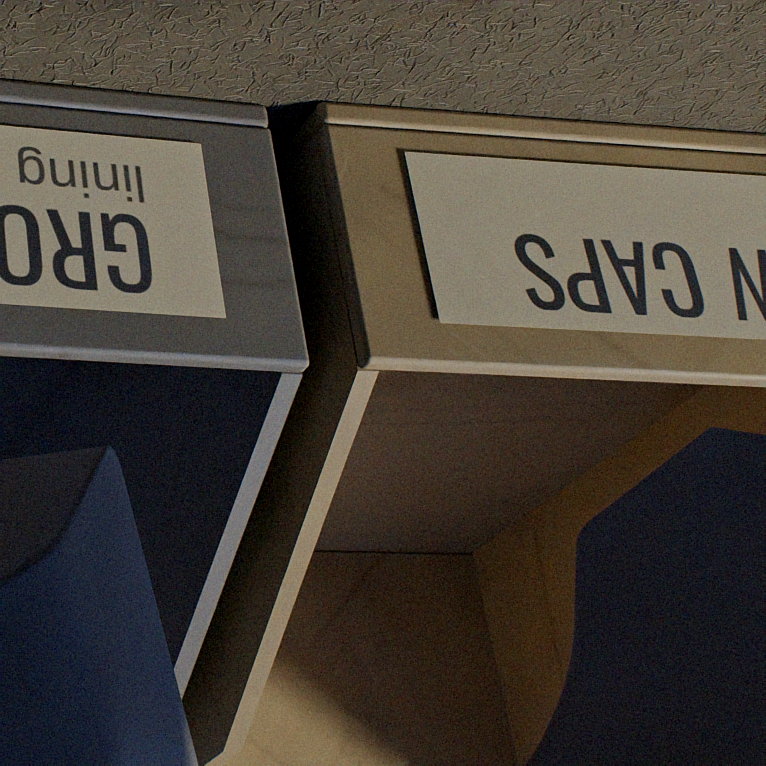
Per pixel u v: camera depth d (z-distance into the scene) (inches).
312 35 9.80
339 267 9.98
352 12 9.65
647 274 10.32
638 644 4.57
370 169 10.21
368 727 16.18
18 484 6.47
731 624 4.62
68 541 5.92
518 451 15.05
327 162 10.19
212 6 9.49
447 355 9.73
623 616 4.71
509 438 14.78
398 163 10.28
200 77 10.07
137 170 9.84
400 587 16.92
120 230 9.62
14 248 9.37
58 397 13.17
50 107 9.91
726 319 10.31
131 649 6.56
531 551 16.32
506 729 16.52
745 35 10.16
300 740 15.96
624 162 10.70
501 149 10.52
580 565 5.02
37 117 9.84
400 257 9.97
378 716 16.26
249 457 9.96
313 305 10.27
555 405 14.24
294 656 16.32
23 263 9.35
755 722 4.21
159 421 11.26
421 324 9.79
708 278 10.42
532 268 10.14
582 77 10.40
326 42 9.87
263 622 10.71
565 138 10.69
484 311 9.92
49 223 9.51
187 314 9.49
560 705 4.36
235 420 10.17
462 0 9.64
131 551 6.82
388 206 10.11
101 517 6.43
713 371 10.13
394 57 10.06
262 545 10.78
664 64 10.35
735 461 5.63
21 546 5.84
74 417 12.80
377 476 15.33
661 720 4.26
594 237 10.36
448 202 10.22
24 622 5.67
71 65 9.86
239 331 9.55
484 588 17.05
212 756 11.37
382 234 10.01
